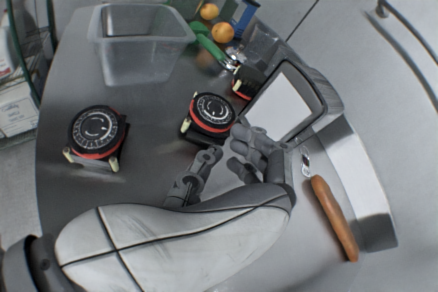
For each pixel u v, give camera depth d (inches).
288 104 8.58
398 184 10.23
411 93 7.77
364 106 12.30
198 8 24.99
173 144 9.55
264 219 2.54
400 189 10.04
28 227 21.61
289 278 8.26
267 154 5.23
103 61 10.22
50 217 5.14
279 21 17.12
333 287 8.90
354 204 13.82
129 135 8.70
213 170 9.80
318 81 7.83
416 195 8.42
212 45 13.61
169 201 4.21
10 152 24.90
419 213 7.94
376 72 10.24
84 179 6.70
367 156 12.18
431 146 6.83
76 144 5.68
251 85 13.09
